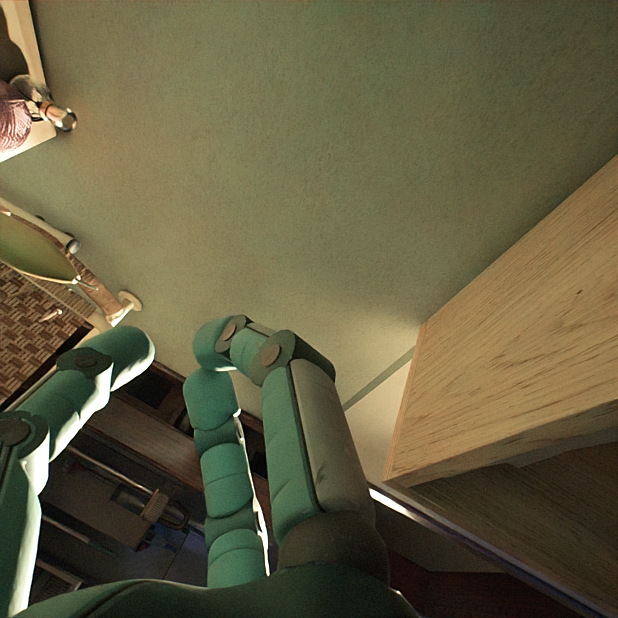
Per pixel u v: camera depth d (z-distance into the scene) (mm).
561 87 271
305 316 568
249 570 119
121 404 1844
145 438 1799
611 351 191
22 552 78
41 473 101
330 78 325
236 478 143
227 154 419
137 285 694
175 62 368
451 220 373
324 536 63
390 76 306
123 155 480
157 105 410
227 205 472
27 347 577
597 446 452
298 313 569
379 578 61
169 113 411
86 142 489
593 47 250
